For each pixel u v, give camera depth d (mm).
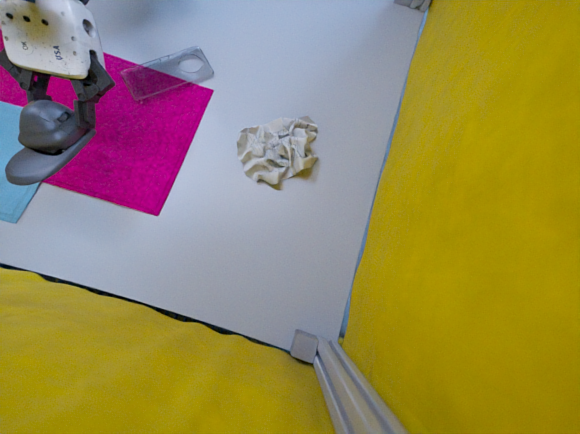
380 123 606
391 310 325
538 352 152
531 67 233
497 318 181
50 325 318
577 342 138
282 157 570
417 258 311
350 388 278
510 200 204
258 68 623
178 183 548
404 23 673
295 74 625
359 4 680
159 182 542
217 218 535
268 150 552
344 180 569
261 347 469
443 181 301
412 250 330
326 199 556
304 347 454
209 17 648
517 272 180
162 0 650
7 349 254
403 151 485
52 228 515
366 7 679
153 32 629
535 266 171
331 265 524
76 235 514
